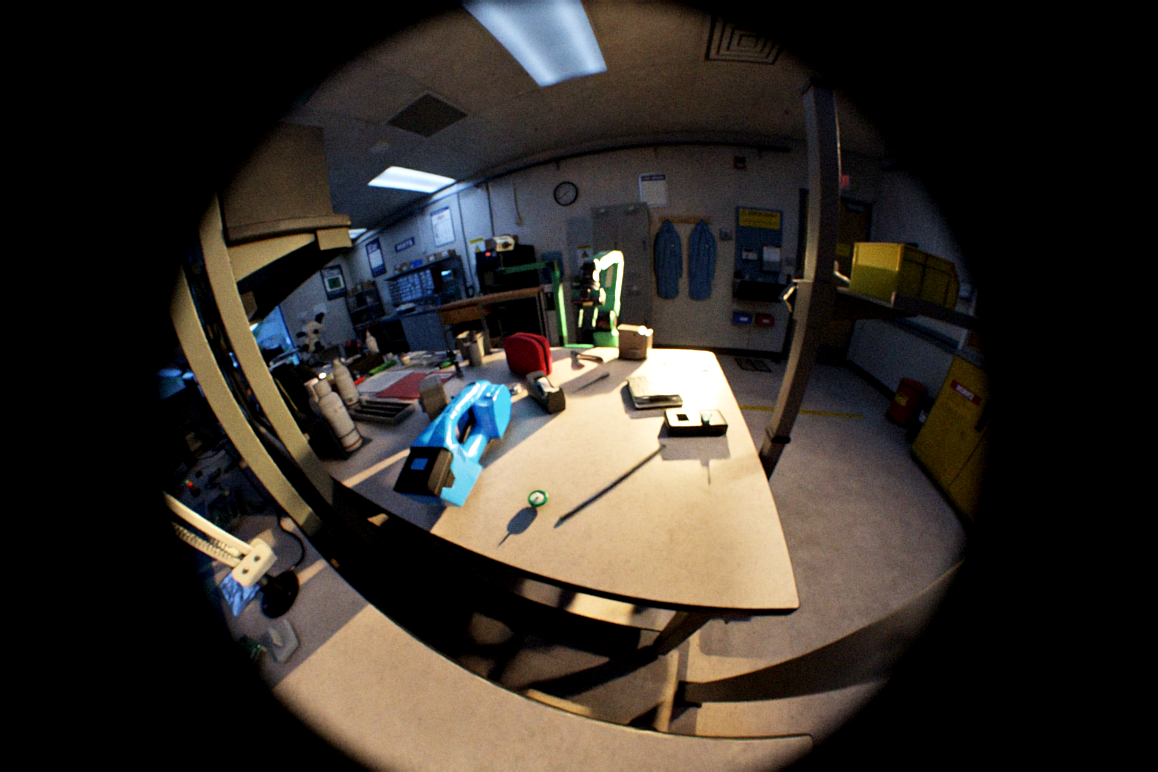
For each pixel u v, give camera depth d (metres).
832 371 2.415
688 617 0.377
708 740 0.108
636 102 1.396
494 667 0.657
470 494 0.424
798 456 1.389
